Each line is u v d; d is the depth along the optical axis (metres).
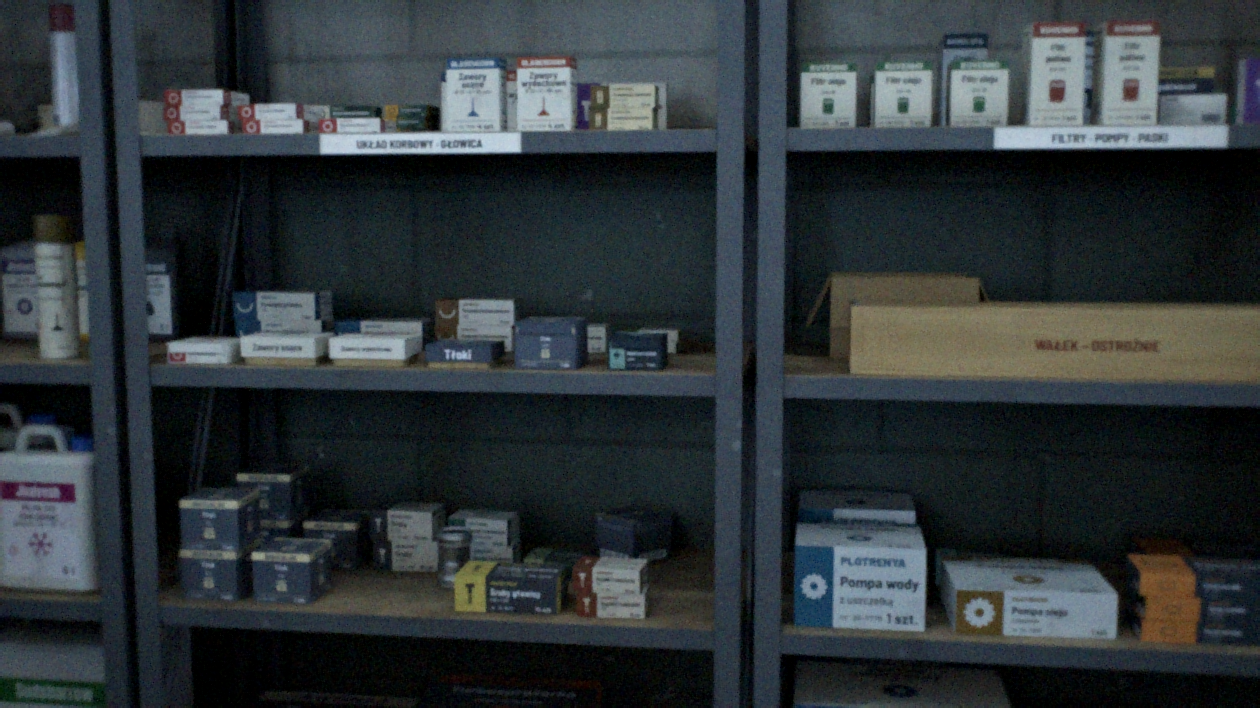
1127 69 1.945
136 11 2.661
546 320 2.143
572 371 2.088
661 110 2.273
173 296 2.522
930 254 2.486
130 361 2.183
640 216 2.558
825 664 2.314
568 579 2.372
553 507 2.645
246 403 2.717
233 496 2.264
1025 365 2.008
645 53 2.523
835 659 2.339
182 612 2.222
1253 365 1.960
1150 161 2.409
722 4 1.981
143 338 2.175
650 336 2.106
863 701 2.142
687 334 2.569
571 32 2.538
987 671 2.278
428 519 2.408
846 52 2.469
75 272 2.271
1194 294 2.424
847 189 2.496
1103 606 2.038
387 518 2.424
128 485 2.243
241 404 2.672
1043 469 2.499
